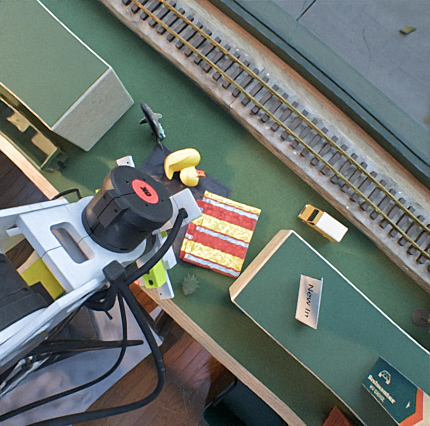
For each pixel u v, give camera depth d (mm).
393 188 627
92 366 631
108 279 182
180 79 690
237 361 630
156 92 687
